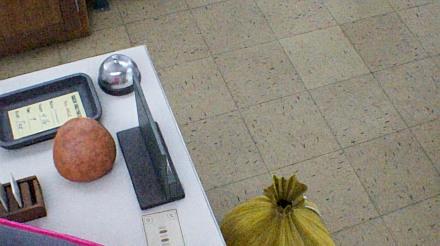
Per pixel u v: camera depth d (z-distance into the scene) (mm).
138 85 943
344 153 2173
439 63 2472
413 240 1965
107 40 2478
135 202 989
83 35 2474
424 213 2030
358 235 1971
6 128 1066
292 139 2203
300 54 2469
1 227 669
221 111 2270
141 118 993
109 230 955
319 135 2218
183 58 2430
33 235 665
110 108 1107
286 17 2602
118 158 1040
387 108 2310
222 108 2279
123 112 1103
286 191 1514
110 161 995
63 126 985
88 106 1104
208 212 983
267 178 2096
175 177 1008
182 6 2621
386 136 2227
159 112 1106
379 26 2593
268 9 2630
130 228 959
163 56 2433
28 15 2216
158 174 974
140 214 975
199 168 2111
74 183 1006
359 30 2572
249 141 2190
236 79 2371
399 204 2049
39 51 2428
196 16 2585
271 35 2530
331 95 2339
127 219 969
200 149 2161
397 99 2340
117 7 2604
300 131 2227
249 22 2574
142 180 1001
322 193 2066
